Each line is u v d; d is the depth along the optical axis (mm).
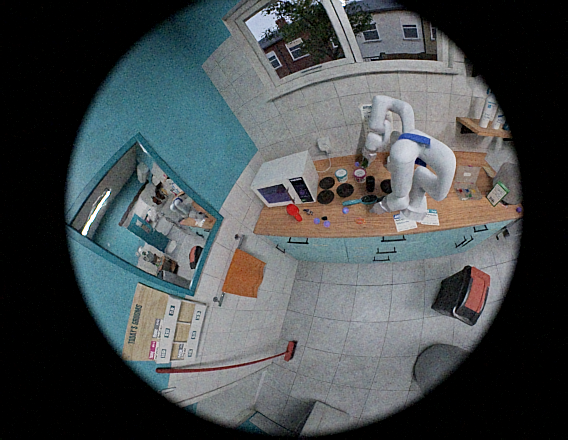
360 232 612
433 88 266
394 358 447
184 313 376
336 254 1039
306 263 1536
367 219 633
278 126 844
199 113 536
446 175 180
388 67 306
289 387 544
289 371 704
